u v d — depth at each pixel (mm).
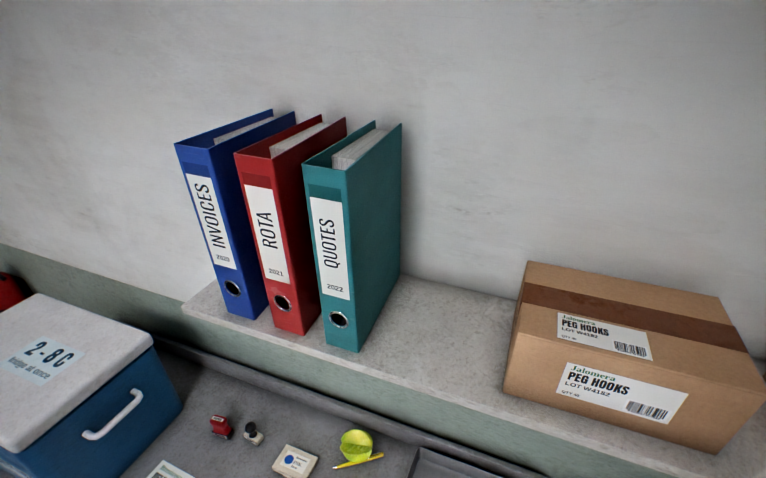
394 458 1016
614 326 478
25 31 808
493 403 522
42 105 916
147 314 1287
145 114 807
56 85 861
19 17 794
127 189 966
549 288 541
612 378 455
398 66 566
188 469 989
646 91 472
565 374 477
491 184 608
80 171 1000
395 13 530
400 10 526
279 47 619
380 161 533
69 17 745
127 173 933
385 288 678
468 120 569
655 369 428
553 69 496
